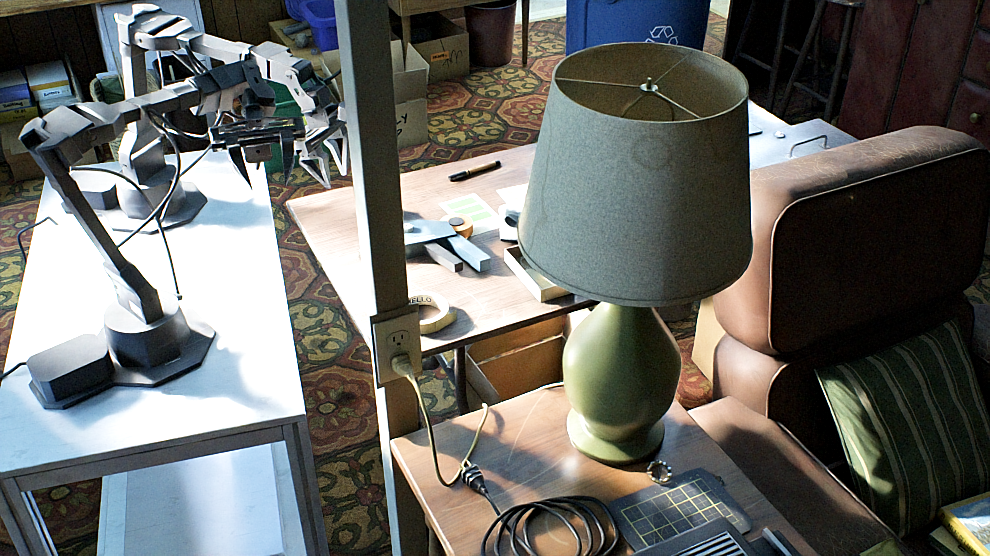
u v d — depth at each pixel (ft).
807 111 13.342
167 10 11.528
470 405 7.711
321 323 9.427
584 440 4.782
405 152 12.344
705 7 12.294
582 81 3.798
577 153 3.637
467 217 6.314
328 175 5.674
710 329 8.530
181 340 5.298
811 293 5.173
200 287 5.860
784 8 12.297
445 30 14.654
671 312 9.384
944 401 5.418
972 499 5.385
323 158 5.557
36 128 4.445
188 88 4.875
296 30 13.617
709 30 15.850
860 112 11.344
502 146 12.481
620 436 4.642
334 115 5.594
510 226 6.296
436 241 6.087
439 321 5.446
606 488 4.595
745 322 5.321
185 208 6.564
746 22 12.927
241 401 5.027
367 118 3.873
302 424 4.992
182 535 6.272
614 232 3.674
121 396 5.058
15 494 4.724
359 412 8.395
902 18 10.416
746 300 5.258
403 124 12.271
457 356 6.493
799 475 5.098
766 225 4.999
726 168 3.644
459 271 5.965
